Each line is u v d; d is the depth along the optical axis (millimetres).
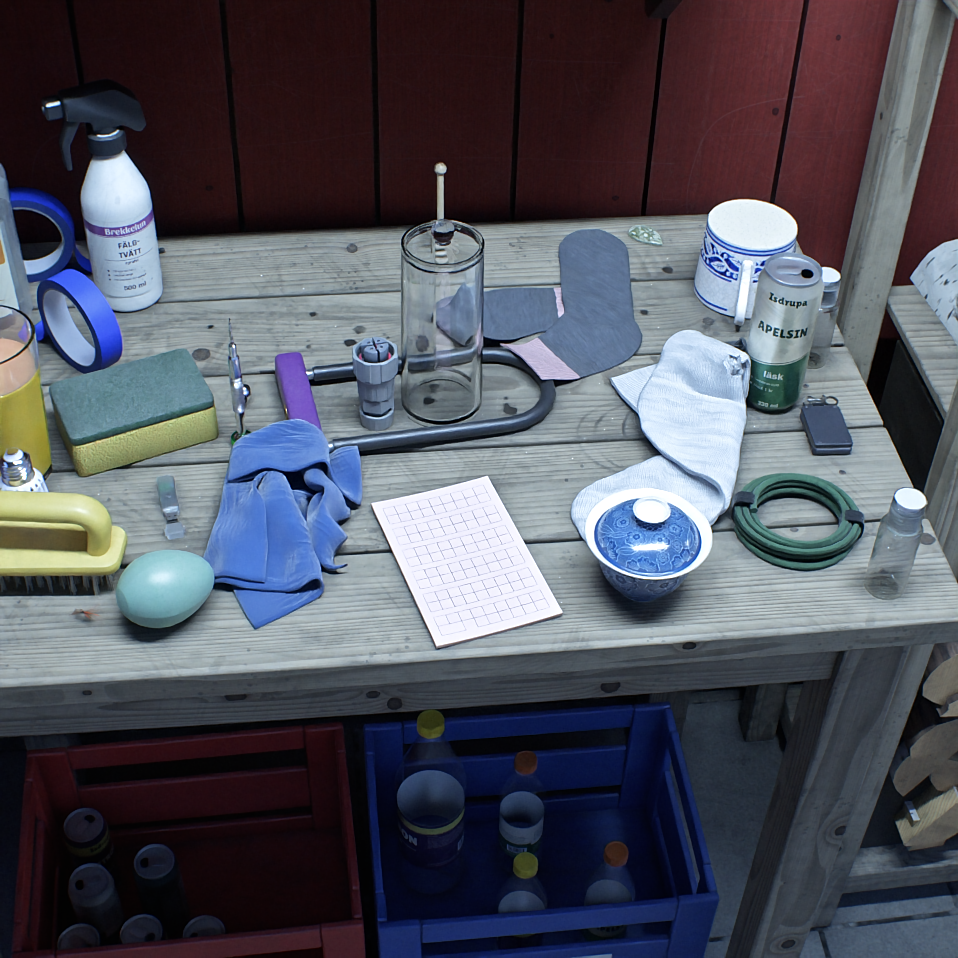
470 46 1452
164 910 1837
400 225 1568
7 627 1138
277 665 1120
